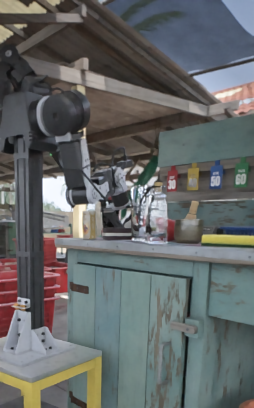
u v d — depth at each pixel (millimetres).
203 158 1687
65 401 2082
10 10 4273
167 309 1205
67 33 4451
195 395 1192
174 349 1204
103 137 6718
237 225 1607
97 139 6834
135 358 1338
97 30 4306
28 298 1295
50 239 5359
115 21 4090
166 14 3835
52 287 3060
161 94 4651
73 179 1168
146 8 3839
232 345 1283
